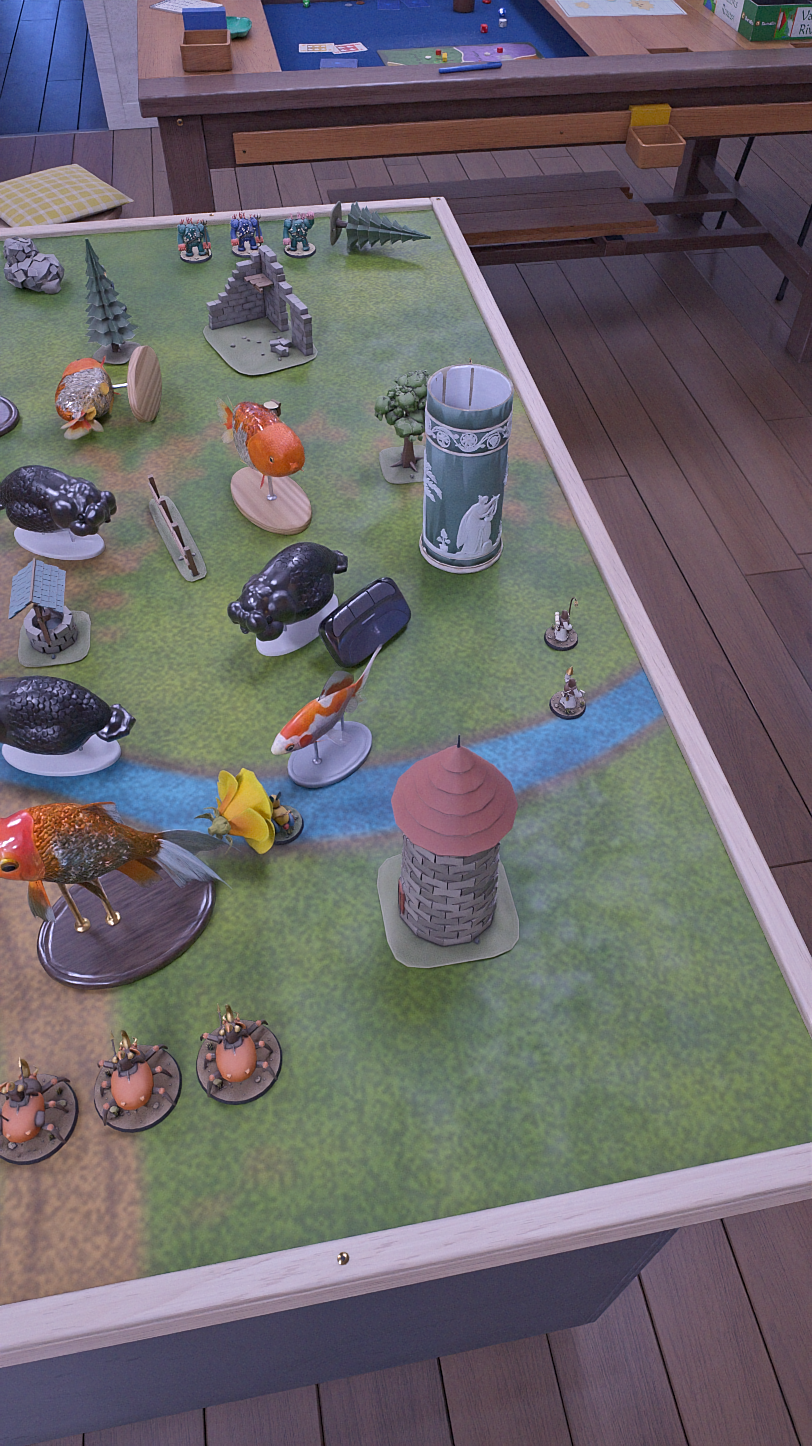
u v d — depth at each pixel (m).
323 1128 0.548
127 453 0.950
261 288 1.058
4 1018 0.586
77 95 4.061
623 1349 1.247
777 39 2.240
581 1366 1.235
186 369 1.047
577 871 0.657
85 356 1.062
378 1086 0.564
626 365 2.750
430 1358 1.158
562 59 2.127
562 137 2.179
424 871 0.566
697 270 3.121
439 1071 0.570
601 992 0.602
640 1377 1.228
